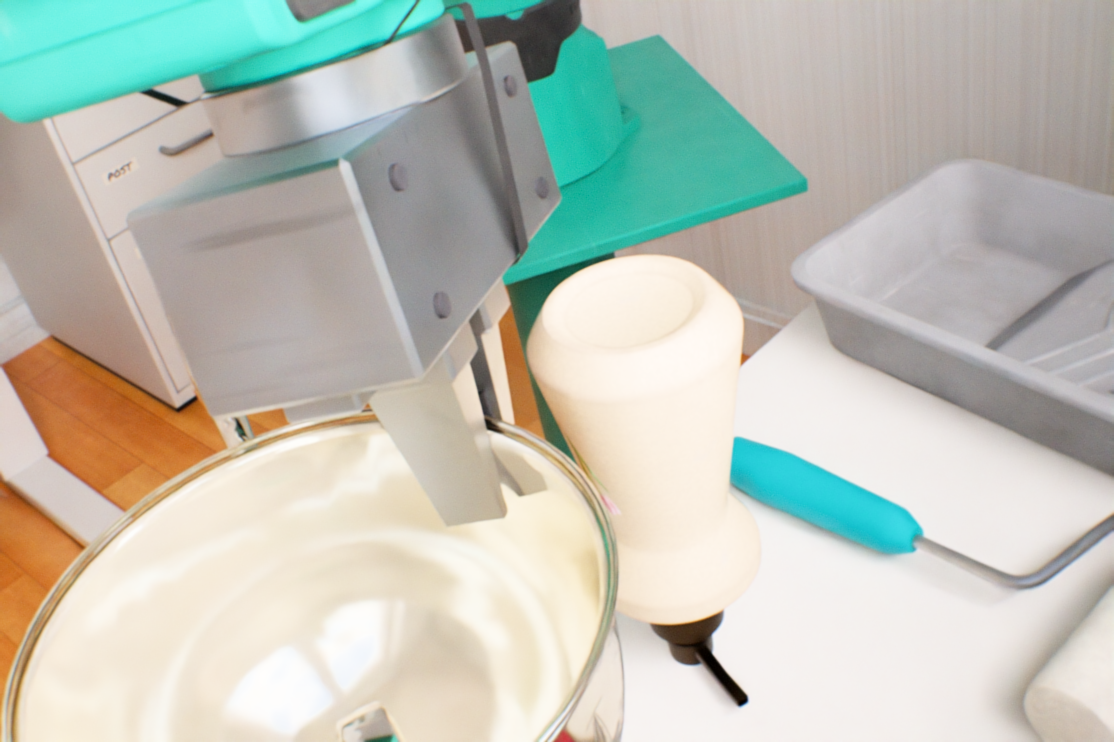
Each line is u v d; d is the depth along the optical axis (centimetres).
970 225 70.7
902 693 48.4
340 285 26.3
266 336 27.3
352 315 26.6
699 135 101.4
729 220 182.4
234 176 27.4
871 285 68.2
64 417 217.3
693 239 190.1
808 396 63.8
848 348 64.8
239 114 29.2
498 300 34.9
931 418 60.7
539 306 108.0
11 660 170.9
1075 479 55.6
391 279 26.2
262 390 27.9
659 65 114.0
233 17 22.3
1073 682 43.1
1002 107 141.6
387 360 26.8
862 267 67.4
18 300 235.8
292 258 26.4
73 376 227.7
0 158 199.1
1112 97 132.0
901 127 152.6
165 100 29.5
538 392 115.6
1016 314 65.4
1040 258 68.0
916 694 48.2
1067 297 62.6
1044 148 140.8
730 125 101.8
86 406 218.7
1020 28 134.9
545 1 92.6
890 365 62.8
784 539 56.1
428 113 29.6
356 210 25.6
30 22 23.3
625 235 91.2
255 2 22.3
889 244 68.3
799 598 53.2
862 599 52.5
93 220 187.0
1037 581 49.2
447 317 28.2
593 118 99.4
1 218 216.5
